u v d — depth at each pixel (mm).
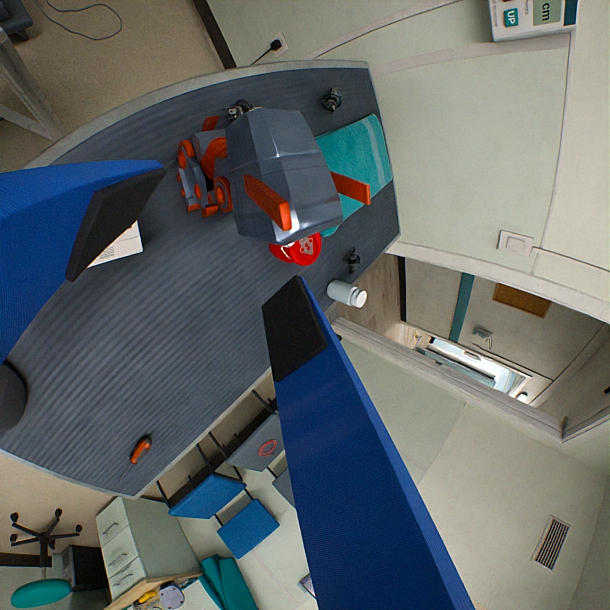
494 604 385
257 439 1202
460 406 1298
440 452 1153
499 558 547
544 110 242
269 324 71
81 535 864
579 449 613
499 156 412
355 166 464
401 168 675
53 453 224
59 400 230
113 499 1055
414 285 2689
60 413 232
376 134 469
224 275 378
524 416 929
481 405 1148
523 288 595
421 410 1401
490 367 4452
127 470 341
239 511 1265
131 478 351
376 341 1772
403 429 1360
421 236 817
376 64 441
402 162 656
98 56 391
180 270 323
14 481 536
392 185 629
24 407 177
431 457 1155
